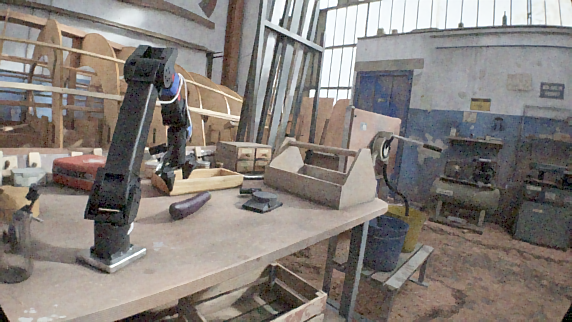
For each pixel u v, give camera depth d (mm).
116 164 477
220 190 1033
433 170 4039
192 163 923
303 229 730
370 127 1632
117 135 495
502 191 3427
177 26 6023
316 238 715
